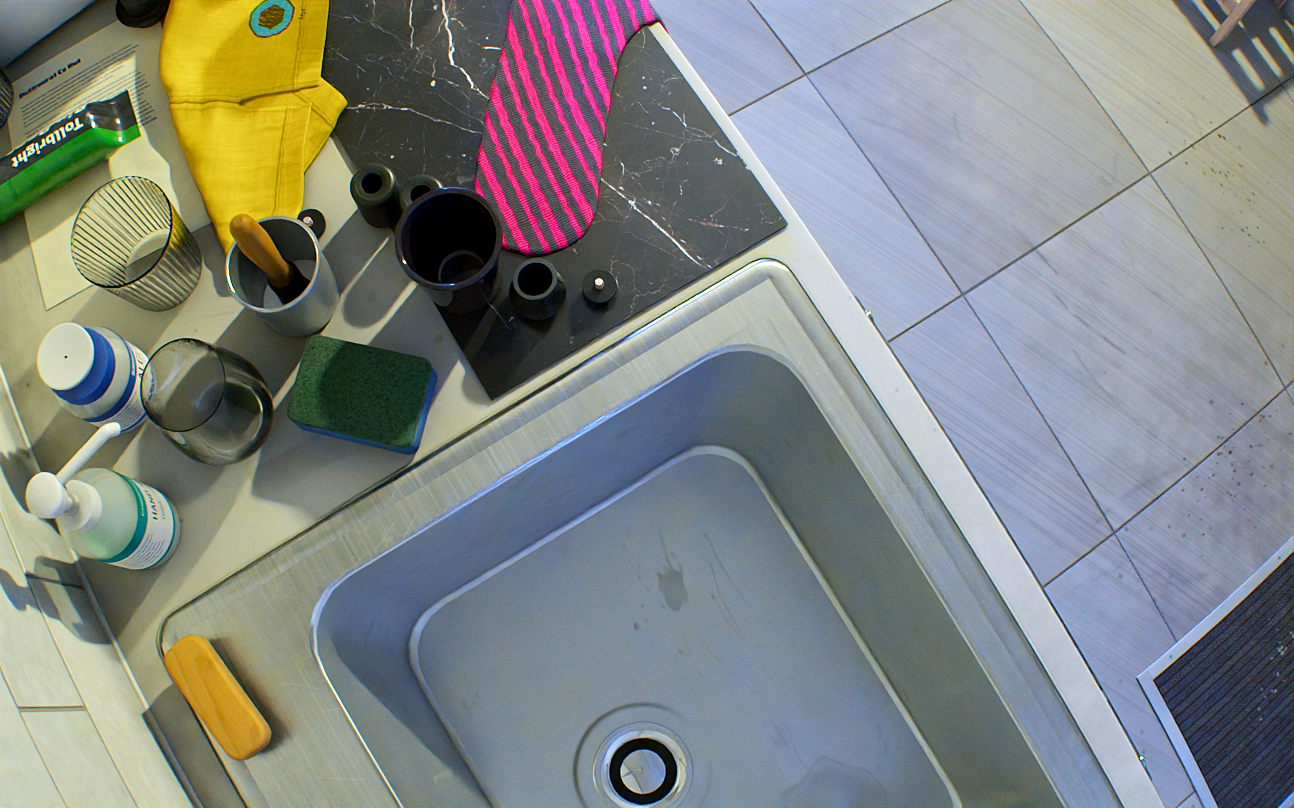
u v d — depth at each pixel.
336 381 0.792
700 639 1.034
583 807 0.999
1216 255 1.814
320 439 0.817
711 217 0.852
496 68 0.878
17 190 0.814
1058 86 1.878
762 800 1.002
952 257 1.805
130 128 0.844
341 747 0.767
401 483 0.806
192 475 0.810
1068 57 1.893
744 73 1.871
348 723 0.771
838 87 1.868
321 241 0.849
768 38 1.887
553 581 1.044
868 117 1.857
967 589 0.794
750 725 1.017
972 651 0.788
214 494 0.807
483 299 0.806
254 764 0.762
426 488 0.807
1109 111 1.871
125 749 0.695
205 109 0.860
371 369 0.794
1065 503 1.718
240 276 0.788
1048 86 1.877
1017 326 1.781
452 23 0.887
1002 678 0.780
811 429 0.864
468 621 1.035
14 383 0.824
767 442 0.986
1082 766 0.764
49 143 0.812
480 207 0.765
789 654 1.031
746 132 1.847
